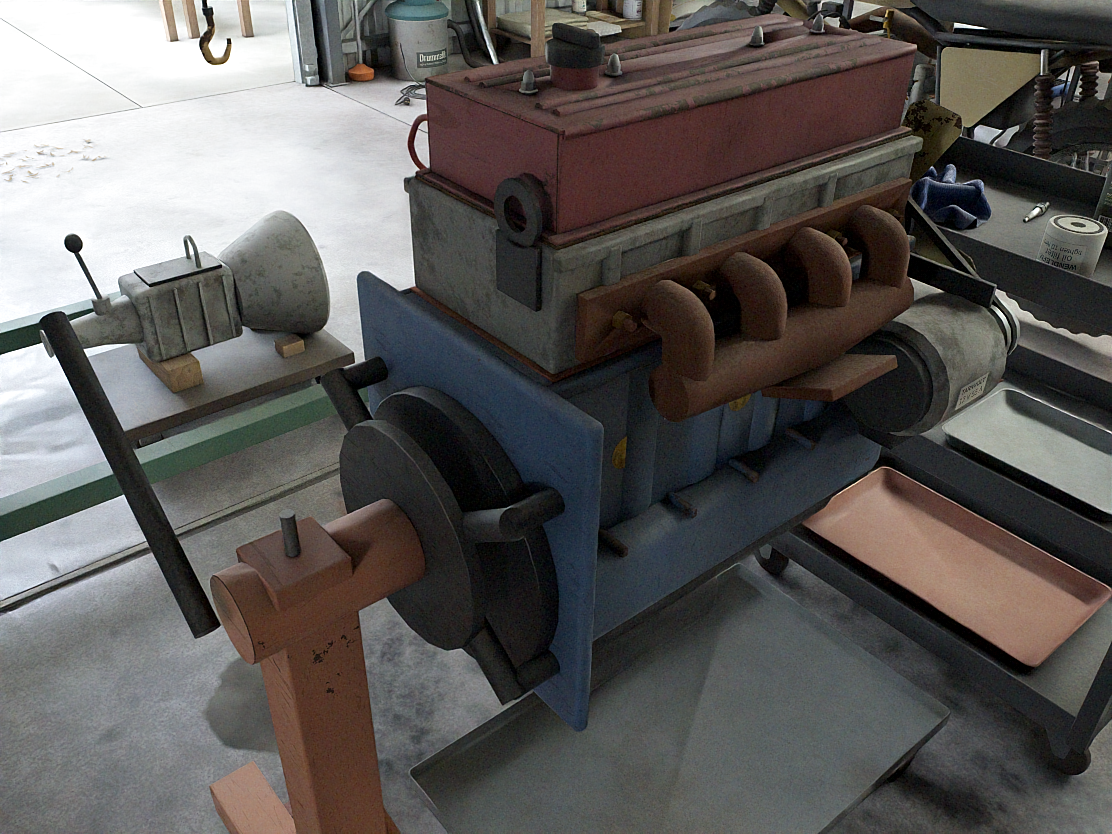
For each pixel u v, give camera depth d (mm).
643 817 1398
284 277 2437
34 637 1873
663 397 792
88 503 2033
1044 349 2880
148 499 796
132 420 2295
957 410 984
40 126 4444
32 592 1974
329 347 2596
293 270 2439
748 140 813
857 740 1516
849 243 923
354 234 3492
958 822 1577
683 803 1418
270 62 5449
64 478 2025
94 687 1775
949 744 1703
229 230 3503
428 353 864
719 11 3454
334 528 831
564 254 711
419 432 886
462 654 1856
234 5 6688
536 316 753
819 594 2008
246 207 3685
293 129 4470
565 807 1409
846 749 1501
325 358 2548
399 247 3405
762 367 806
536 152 708
